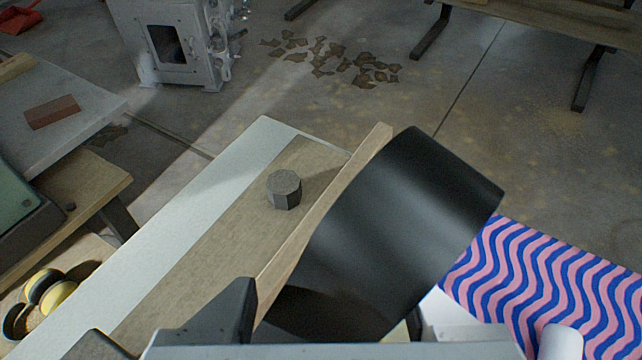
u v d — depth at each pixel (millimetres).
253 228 439
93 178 696
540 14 1829
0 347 966
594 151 1725
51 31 2456
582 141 1764
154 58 1937
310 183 478
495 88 2013
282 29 2411
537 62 2152
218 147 1780
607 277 405
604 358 358
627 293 394
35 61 812
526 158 1705
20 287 1068
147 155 1756
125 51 2292
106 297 407
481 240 439
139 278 420
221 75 1976
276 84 2064
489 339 115
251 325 146
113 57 2255
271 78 2098
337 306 133
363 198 116
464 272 416
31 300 987
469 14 2490
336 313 135
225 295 143
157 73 1994
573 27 1753
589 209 1530
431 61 2172
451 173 120
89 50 2307
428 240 110
